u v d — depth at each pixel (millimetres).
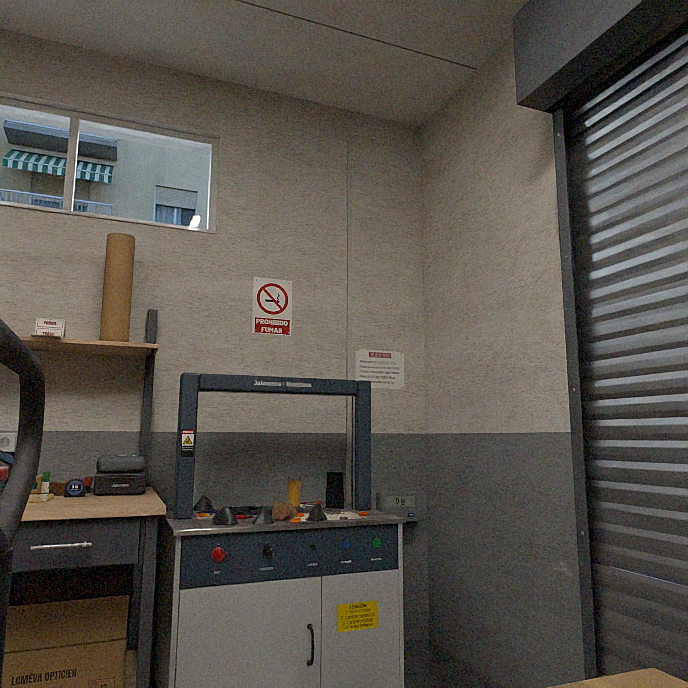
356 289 3174
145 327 2721
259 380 2469
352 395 2664
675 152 1818
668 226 1816
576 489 2030
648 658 1744
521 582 2392
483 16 2584
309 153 3188
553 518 2244
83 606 1950
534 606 2311
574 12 1944
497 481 2583
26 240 2583
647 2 1690
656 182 1875
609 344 1995
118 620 1989
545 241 2389
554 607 2209
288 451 2894
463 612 2761
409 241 3351
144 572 1866
